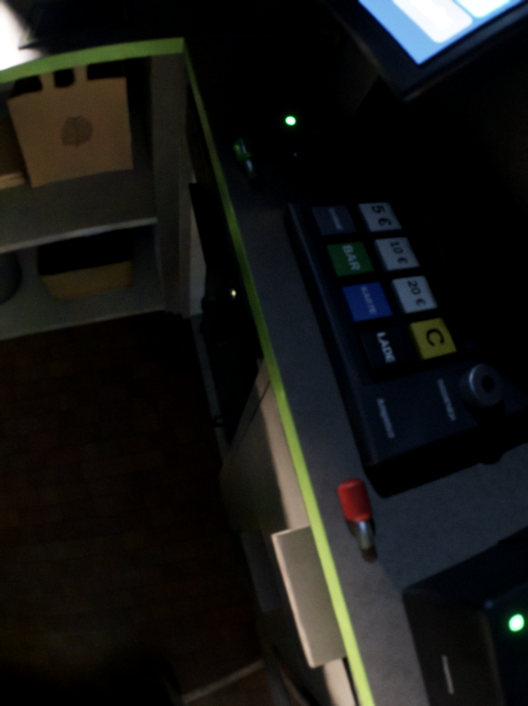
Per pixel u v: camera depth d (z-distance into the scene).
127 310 1.374
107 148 0.961
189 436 1.289
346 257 0.390
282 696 0.649
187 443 1.280
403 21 0.290
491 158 0.489
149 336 1.395
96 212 0.966
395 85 0.296
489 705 0.187
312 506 0.343
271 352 0.385
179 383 1.350
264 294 0.405
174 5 0.626
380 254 0.400
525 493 0.364
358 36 0.322
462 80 0.278
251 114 0.508
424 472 0.360
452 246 0.419
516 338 0.434
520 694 0.177
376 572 0.319
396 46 0.296
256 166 0.470
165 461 1.248
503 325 0.437
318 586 0.338
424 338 0.369
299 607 0.328
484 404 0.343
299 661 0.551
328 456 0.354
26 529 1.087
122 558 1.110
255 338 0.505
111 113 0.868
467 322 0.384
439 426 0.347
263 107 0.489
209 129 0.487
